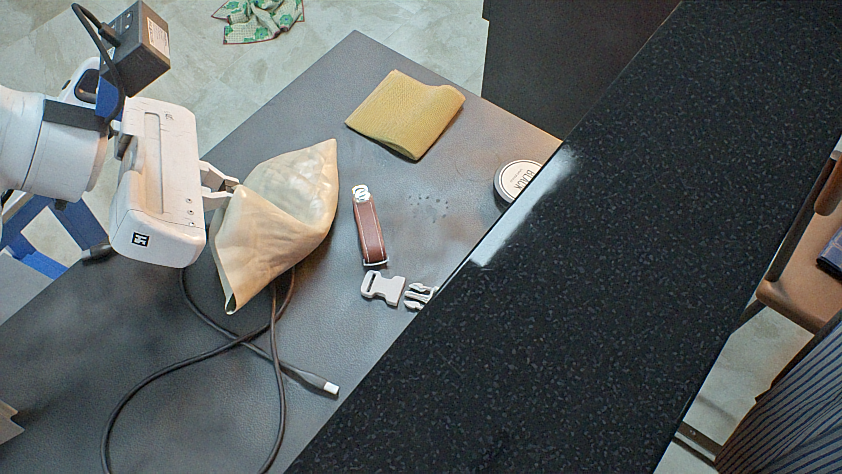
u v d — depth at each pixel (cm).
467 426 30.9
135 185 60.1
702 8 46.4
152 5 227.5
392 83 94.2
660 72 43.1
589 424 31.0
